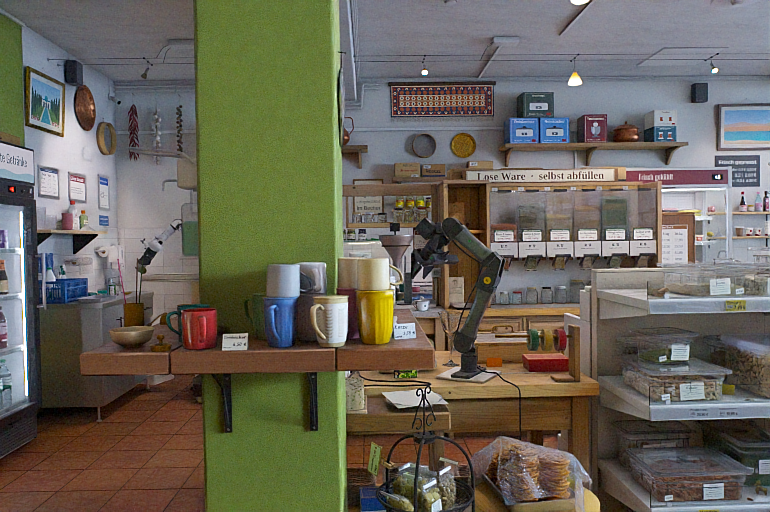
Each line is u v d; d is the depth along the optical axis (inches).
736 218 270.19
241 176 63.77
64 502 129.58
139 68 242.97
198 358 54.70
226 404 62.88
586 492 77.02
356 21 192.95
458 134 265.44
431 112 265.34
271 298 55.55
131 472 146.30
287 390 64.43
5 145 154.32
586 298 100.37
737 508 78.72
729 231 240.33
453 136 266.28
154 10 182.76
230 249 63.93
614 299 89.56
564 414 89.97
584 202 185.18
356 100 264.89
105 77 253.10
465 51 227.98
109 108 256.69
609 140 267.97
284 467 64.62
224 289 64.01
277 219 63.97
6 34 182.99
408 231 266.70
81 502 129.50
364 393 87.99
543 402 89.85
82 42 210.38
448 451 157.83
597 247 173.58
